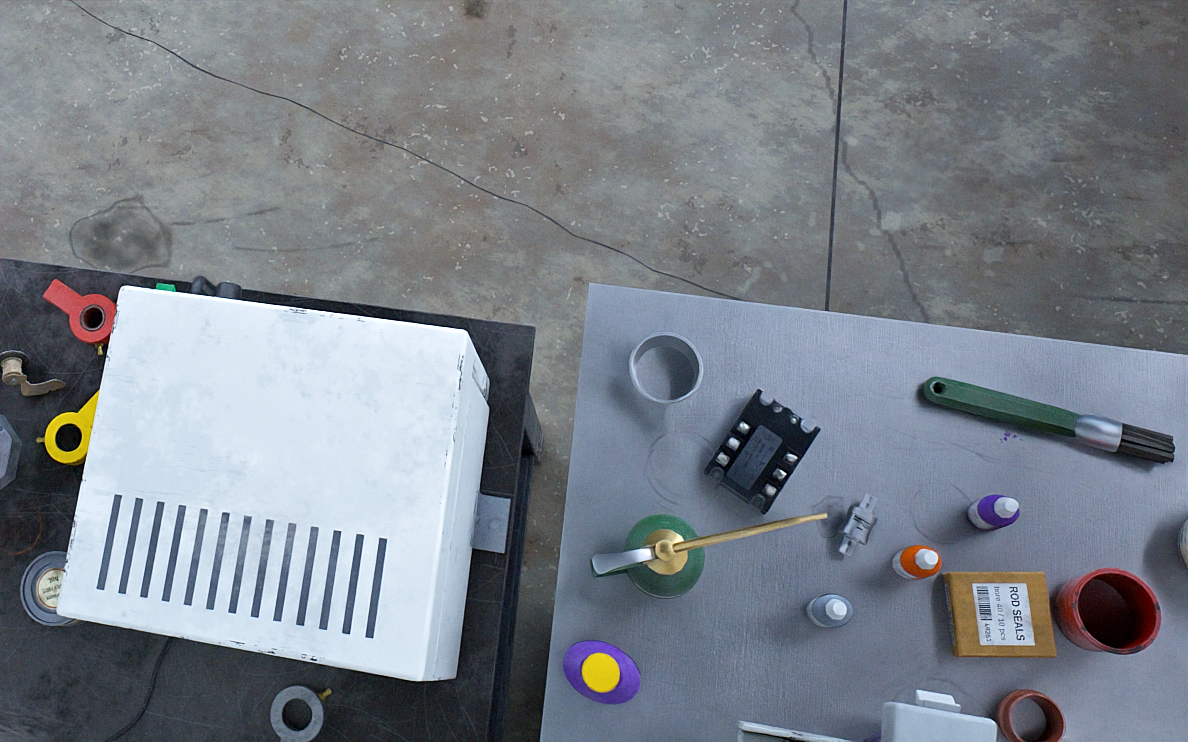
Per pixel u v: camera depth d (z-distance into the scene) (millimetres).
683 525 1629
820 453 1712
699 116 2757
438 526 1518
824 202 2667
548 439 2625
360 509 1536
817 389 1734
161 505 1575
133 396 1617
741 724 1025
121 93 2985
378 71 2900
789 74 2751
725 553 1697
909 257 2610
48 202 2939
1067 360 1695
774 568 1683
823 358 1744
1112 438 1633
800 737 1010
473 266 2746
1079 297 2539
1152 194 2570
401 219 2798
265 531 1547
